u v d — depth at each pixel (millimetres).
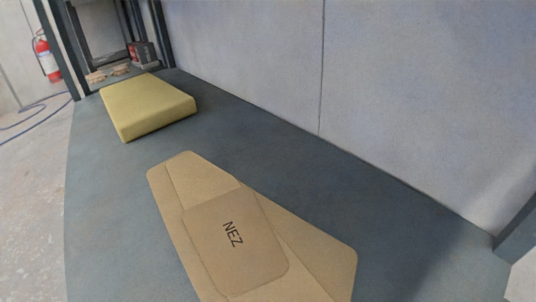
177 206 404
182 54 1182
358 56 408
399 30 325
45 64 1568
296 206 389
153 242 345
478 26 232
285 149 526
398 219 345
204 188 436
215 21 762
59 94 1755
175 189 438
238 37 695
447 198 372
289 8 483
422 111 353
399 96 377
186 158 520
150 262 315
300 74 555
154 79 892
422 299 239
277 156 507
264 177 455
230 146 553
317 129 594
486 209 314
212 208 391
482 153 294
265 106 747
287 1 478
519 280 285
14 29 1370
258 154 518
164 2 1085
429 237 309
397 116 397
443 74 300
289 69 578
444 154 349
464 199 344
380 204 374
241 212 380
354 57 416
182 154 537
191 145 570
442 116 328
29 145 999
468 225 312
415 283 258
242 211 382
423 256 287
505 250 246
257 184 441
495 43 224
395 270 278
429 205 358
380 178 425
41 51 1501
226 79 887
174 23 1090
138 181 470
